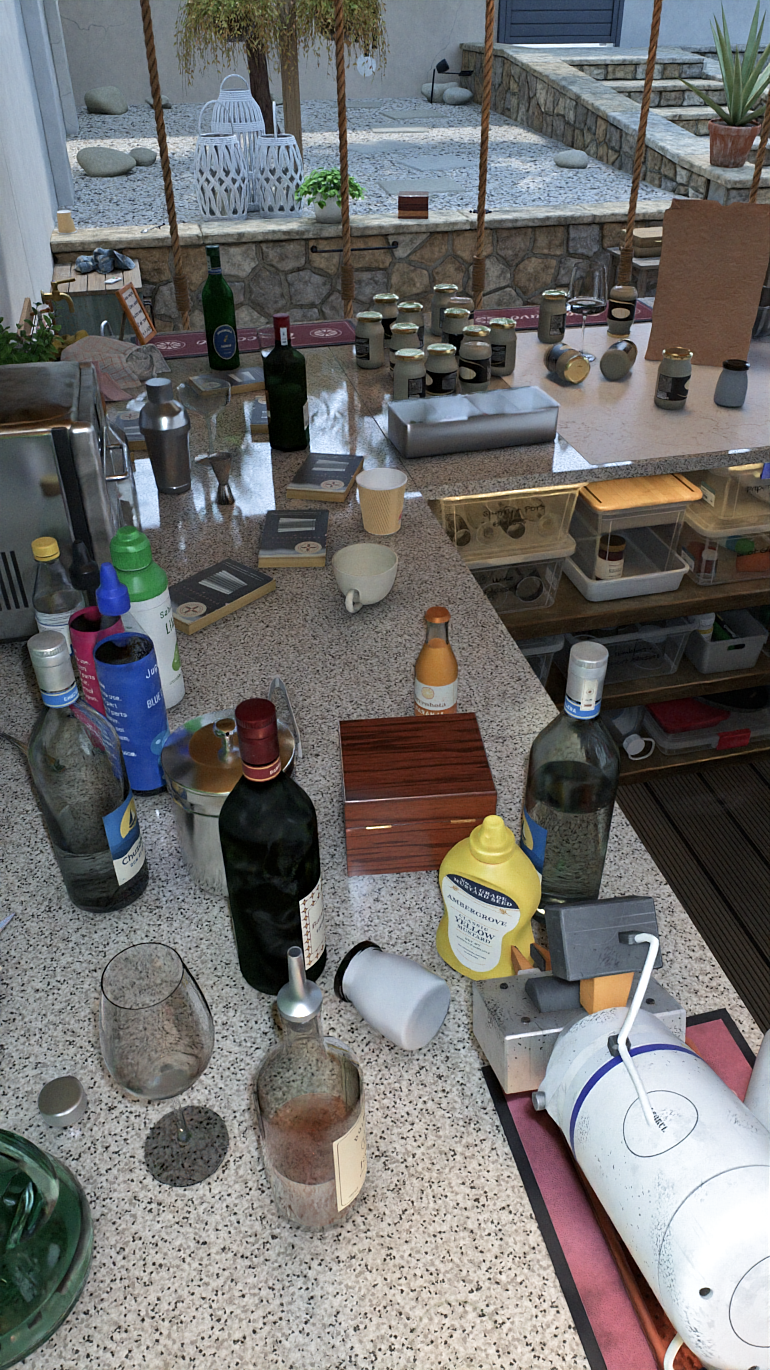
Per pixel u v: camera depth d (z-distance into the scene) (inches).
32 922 39.46
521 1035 25.55
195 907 40.10
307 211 213.48
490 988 27.94
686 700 105.72
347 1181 28.33
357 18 205.47
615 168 257.29
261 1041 35.00
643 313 111.71
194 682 53.02
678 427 83.29
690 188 225.26
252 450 79.41
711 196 219.23
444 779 39.99
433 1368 26.68
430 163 257.98
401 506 66.54
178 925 39.33
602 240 210.20
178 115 322.55
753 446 79.85
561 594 89.16
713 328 94.74
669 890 40.80
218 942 38.63
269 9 202.67
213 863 39.32
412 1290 28.29
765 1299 17.97
